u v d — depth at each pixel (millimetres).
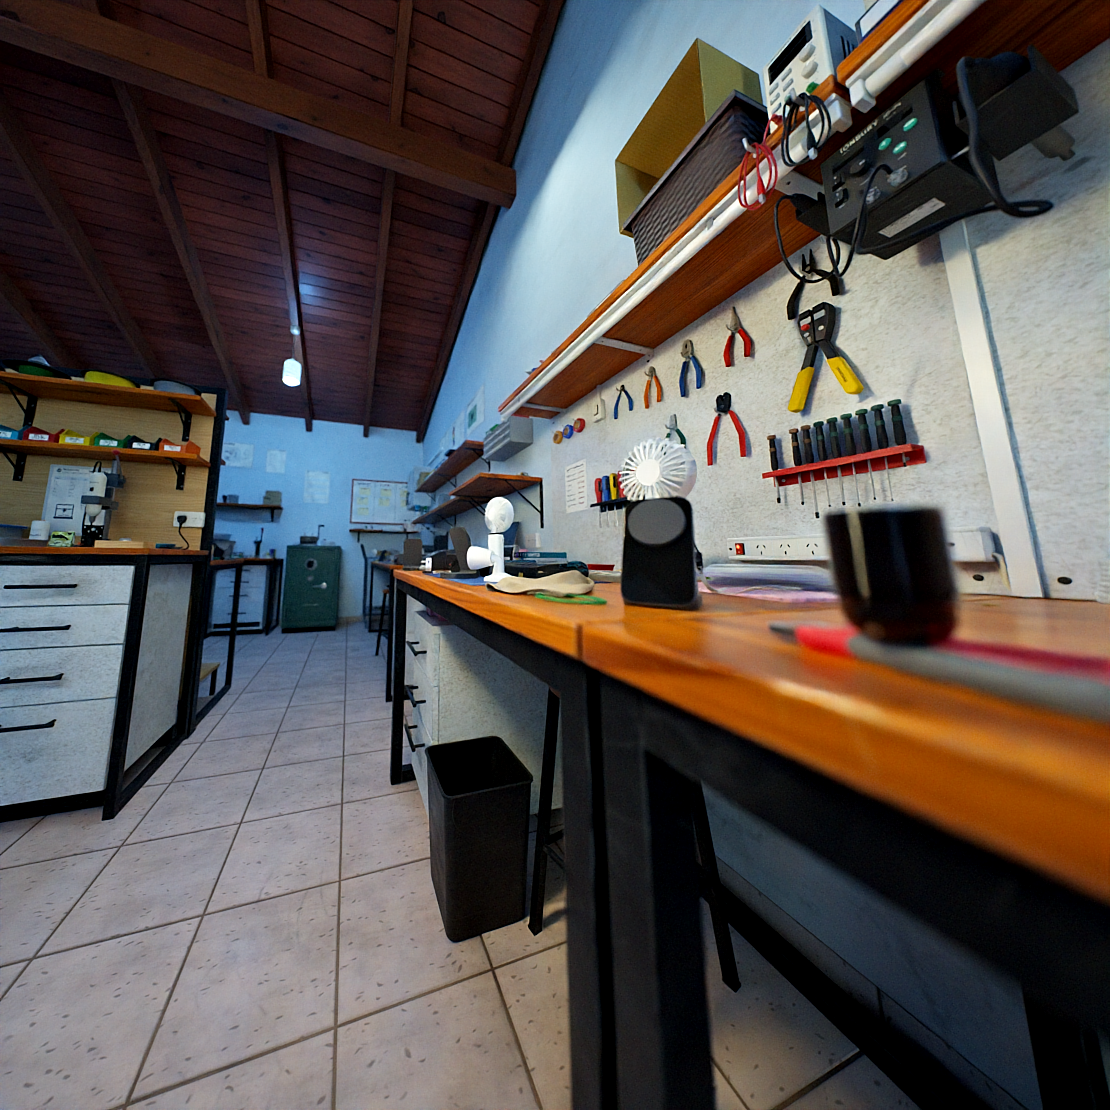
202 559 1691
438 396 4282
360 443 4839
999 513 518
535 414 1697
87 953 738
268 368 3880
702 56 752
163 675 1460
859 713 124
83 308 3129
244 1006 653
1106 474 452
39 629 1096
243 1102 538
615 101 1430
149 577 1320
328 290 3170
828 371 724
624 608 358
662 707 214
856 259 692
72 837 1041
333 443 4730
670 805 227
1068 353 480
